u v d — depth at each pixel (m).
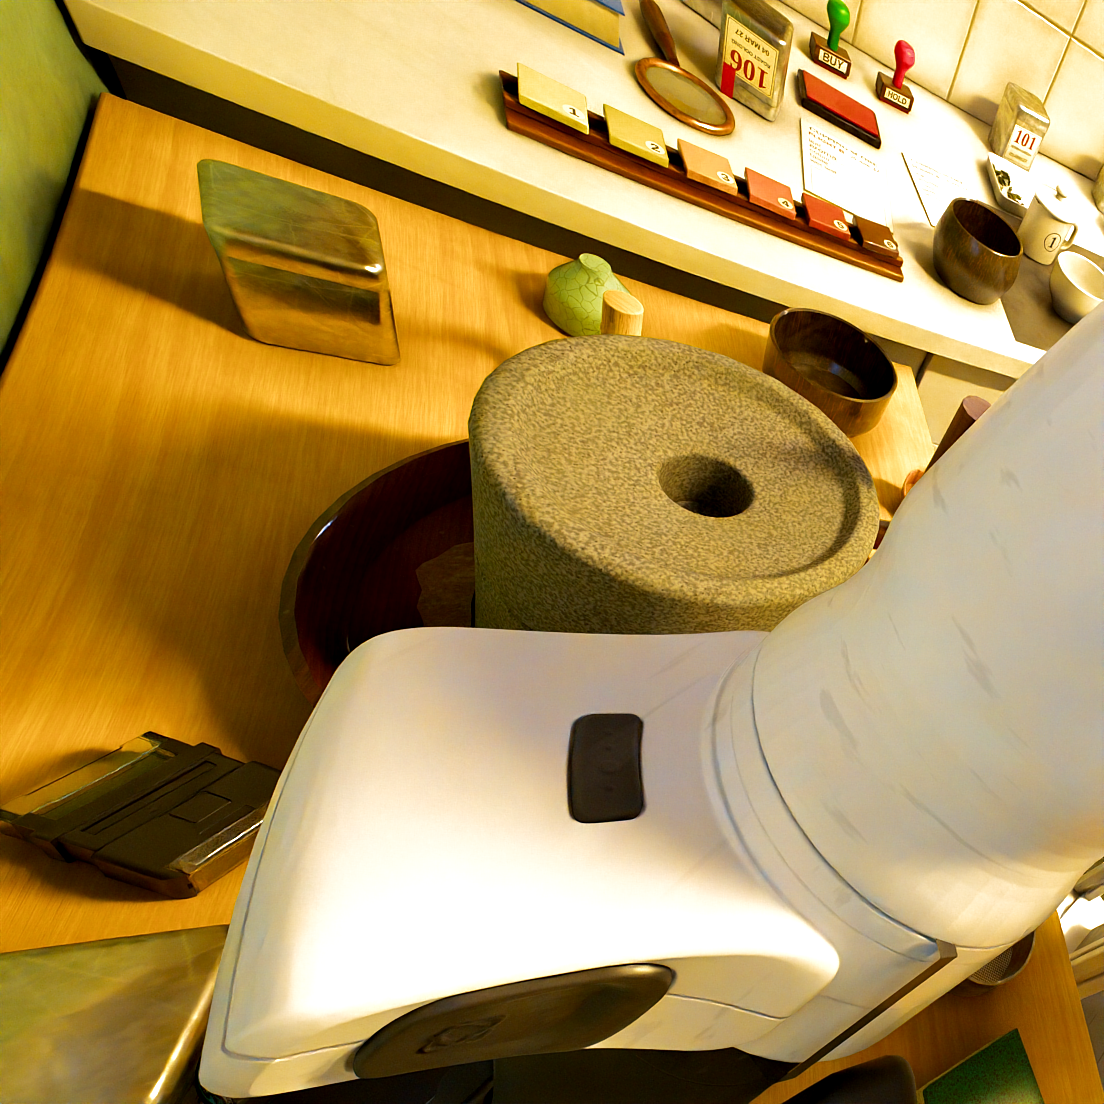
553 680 0.140
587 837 0.124
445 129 0.682
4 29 0.540
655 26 0.897
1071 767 0.114
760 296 0.811
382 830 0.114
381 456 0.554
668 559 0.398
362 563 0.488
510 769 0.126
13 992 0.319
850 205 0.944
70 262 0.544
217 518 0.494
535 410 0.408
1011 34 1.221
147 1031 0.323
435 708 0.128
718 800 0.136
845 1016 0.147
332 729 0.123
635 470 0.428
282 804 0.117
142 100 0.656
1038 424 0.113
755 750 0.134
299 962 0.104
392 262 0.646
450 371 0.614
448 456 0.525
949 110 1.254
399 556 0.504
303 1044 0.104
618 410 0.440
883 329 0.876
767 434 0.486
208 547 0.484
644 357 0.458
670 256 0.761
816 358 0.801
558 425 0.413
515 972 0.111
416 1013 0.108
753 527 0.444
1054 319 1.067
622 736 0.136
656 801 0.133
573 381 0.431
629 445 0.434
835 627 0.138
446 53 0.732
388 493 0.499
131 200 0.583
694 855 0.130
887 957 0.137
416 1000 0.106
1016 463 0.113
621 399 0.444
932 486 0.127
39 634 0.437
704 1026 0.137
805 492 0.475
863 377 0.810
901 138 1.115
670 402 0.462
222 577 0.478
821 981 0.135
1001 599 0.110
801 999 0.137
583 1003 0.124
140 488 0.488
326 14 0.688
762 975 0.131
